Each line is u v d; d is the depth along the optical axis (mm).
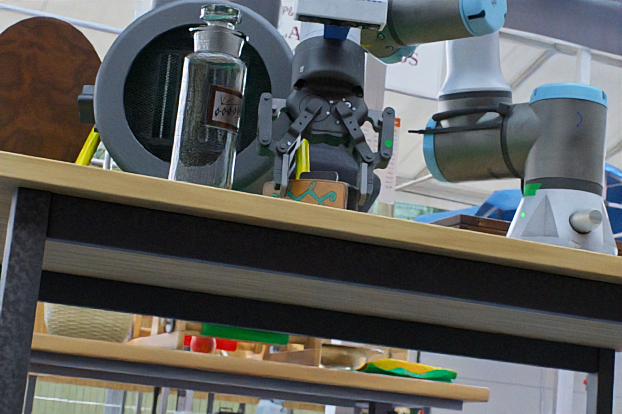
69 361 3149
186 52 1483
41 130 1651
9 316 1102
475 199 10459
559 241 1412
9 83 1637
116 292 1726
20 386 1098
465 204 10422
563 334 1867
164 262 1511
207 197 1153
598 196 1456
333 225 1196
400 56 1458
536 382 8373
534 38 8509
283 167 1260
